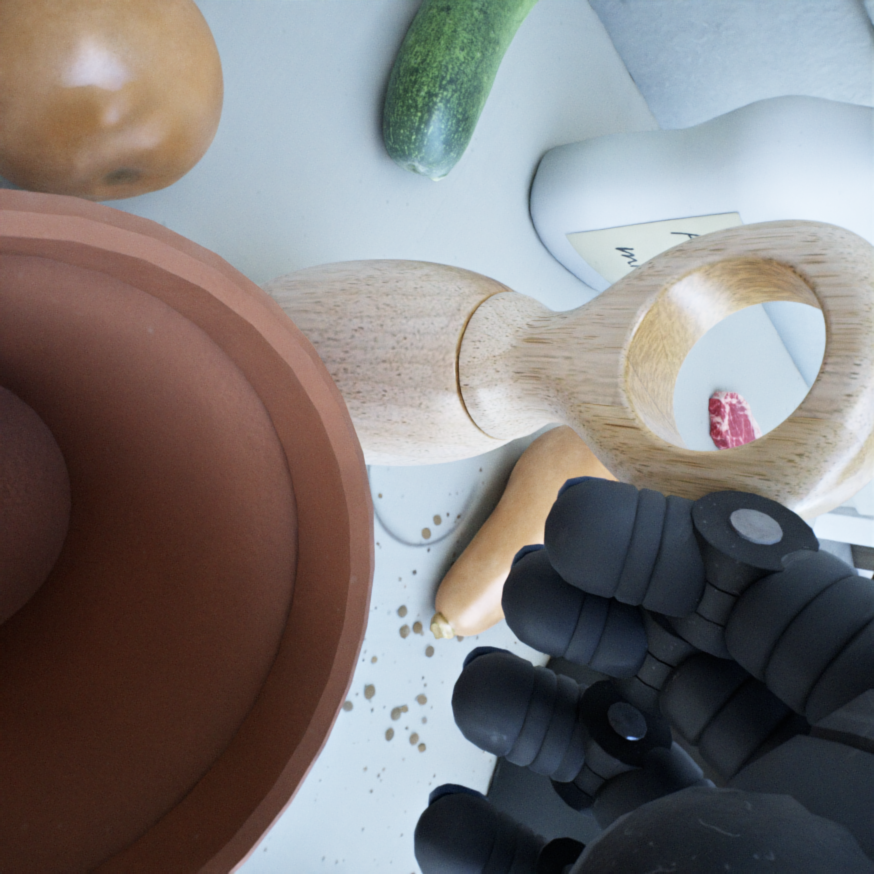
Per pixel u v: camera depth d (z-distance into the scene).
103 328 0.166
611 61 0.424
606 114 0.425
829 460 0.134
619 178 0.347
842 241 0.143
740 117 0.311
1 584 0.225
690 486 0.150
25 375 0.208
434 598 0.362
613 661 0.148
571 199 0.363
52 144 0.186
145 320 0.160
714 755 0.138
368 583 0.173
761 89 0.444
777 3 0.397
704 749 0.139
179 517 0.205
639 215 0.347
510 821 0.156
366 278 0.215
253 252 0.283
